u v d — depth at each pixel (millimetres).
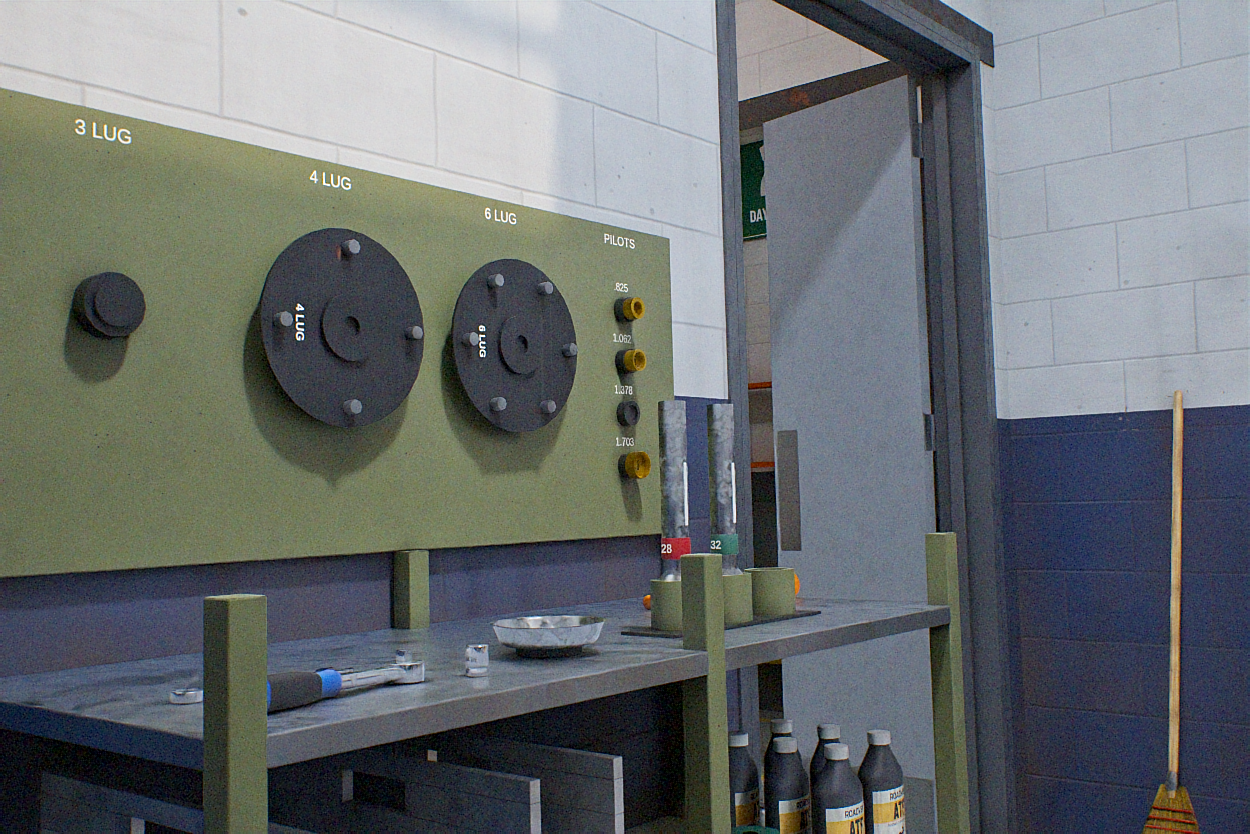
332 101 1965
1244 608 3420
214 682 1080
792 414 4206
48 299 1578
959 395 3768
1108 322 3684
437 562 2065
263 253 1823
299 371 1814
